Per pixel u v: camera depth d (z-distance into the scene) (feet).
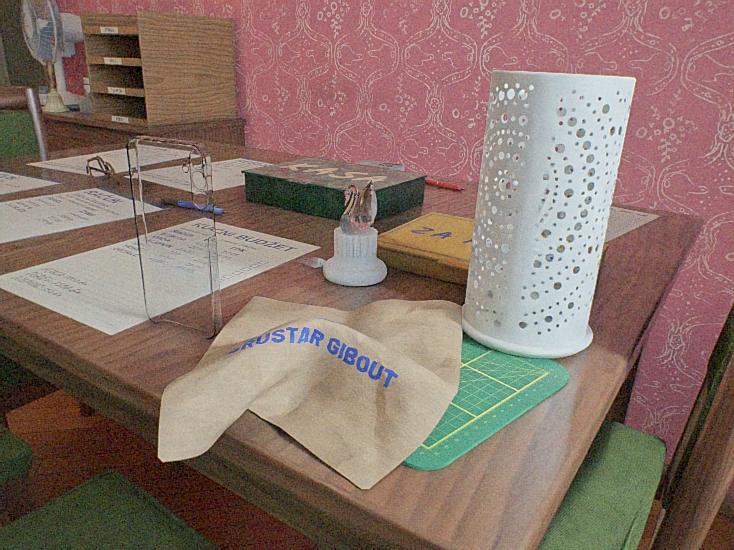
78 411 5.457
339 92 5.407
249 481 1.568
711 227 3.982
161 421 1.125
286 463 1.140
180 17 5.293
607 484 2.571
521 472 1.126
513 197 1.437
